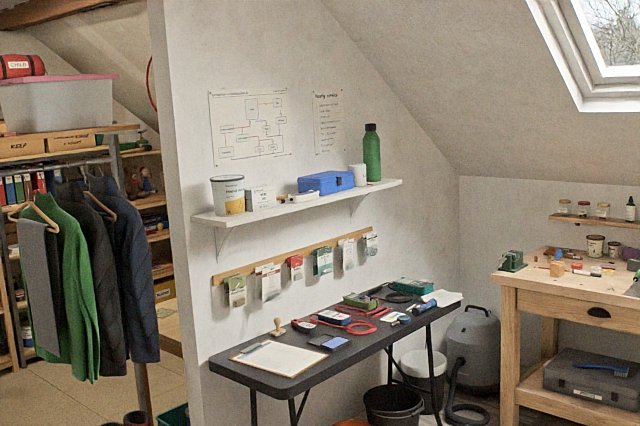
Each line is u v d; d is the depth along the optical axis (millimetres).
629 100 2641
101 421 3519
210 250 2481
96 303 2338
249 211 2408
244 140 2550
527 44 2507
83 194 2412
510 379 3127
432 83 3027
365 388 3306
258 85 2580
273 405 2818
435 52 2799
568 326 3479
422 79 3031
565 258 3216
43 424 3513
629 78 2596
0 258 4074
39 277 2347
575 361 3136
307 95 2790
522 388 3128
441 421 3335
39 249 2302
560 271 2922
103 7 3451
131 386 3932
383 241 3298
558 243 3434
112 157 2561
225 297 2531
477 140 3334
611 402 2900
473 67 2785
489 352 3466
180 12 2278
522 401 3129
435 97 3127
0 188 4152
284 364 2390
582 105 2765
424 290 3071
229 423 2637
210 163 2441
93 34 4074
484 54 2673
